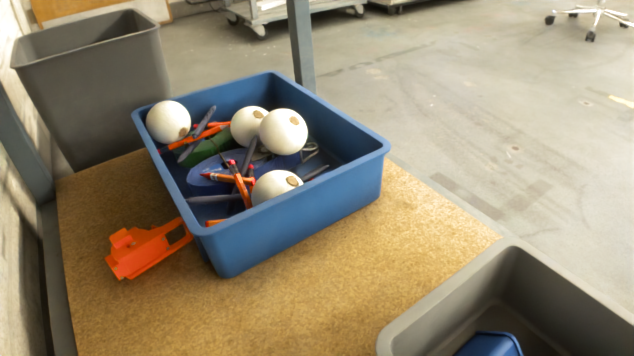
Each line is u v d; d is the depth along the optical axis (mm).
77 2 2042
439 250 543
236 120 672
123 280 505
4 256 513
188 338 436
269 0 2199
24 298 519
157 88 834
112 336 434
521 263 411
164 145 757
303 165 702
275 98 863
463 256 533
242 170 613
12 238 575
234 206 597
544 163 1069
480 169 1053
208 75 1663
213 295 487
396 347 341
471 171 1047
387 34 2088
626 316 327
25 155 611
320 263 529
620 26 2254
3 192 617
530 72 1619
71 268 520
